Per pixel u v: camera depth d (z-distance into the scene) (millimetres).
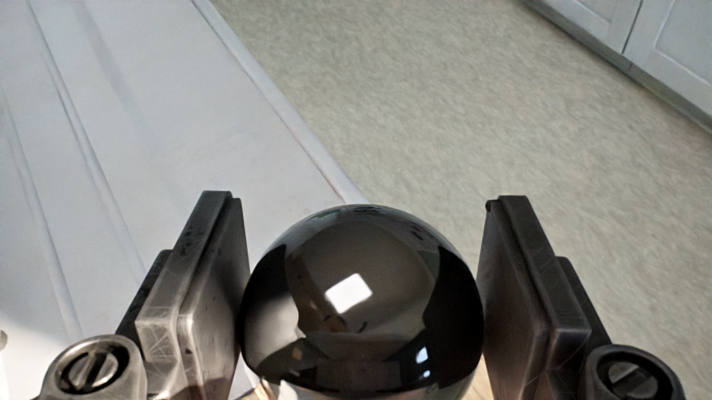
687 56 1291
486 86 1583
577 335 76
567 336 76
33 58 426
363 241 101
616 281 1210
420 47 1706
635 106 1482
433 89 1599
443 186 1403
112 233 323
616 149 1409
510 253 93
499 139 1469
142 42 411
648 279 1205
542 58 1622
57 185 349
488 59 1644
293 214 309
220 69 384
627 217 1296
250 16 1888
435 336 98
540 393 82
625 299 1185
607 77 1551
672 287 1189
